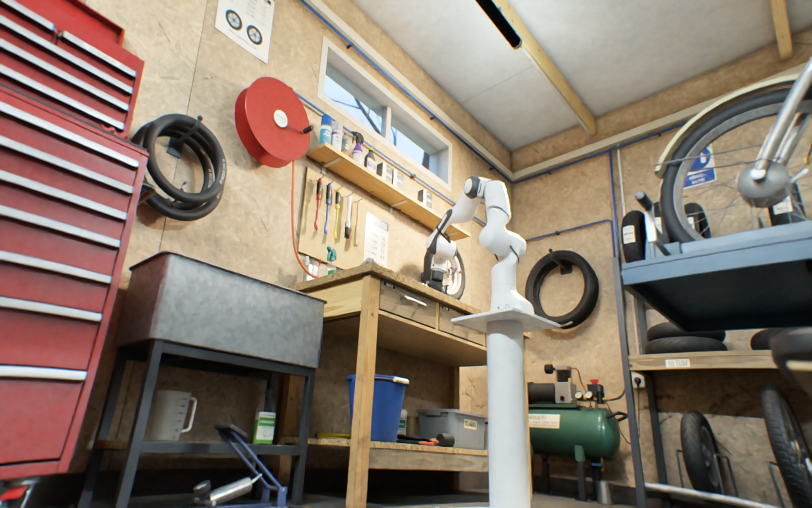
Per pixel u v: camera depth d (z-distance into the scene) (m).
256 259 2.407
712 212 3.484
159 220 2.088
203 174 2.273
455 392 3.325
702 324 1.892
